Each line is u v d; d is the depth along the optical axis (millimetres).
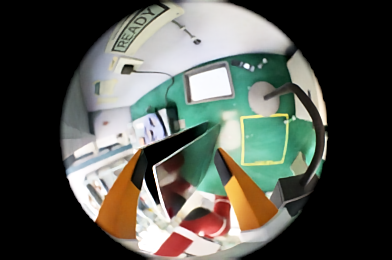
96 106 322
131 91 397
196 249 147
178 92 386
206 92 316
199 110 358
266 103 211
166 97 429
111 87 249
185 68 323
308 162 126
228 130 319
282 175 220
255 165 288
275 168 240
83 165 257
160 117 375
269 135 242
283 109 192
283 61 124
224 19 66
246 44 147
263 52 158
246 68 216
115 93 325
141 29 58
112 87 254
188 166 170
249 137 284
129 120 674
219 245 181
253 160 290
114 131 542
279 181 63
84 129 181
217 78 281
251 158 293
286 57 104
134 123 531
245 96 258
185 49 194
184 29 103
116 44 61
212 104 326
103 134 449
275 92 117
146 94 511
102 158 455
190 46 181
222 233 211
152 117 372
